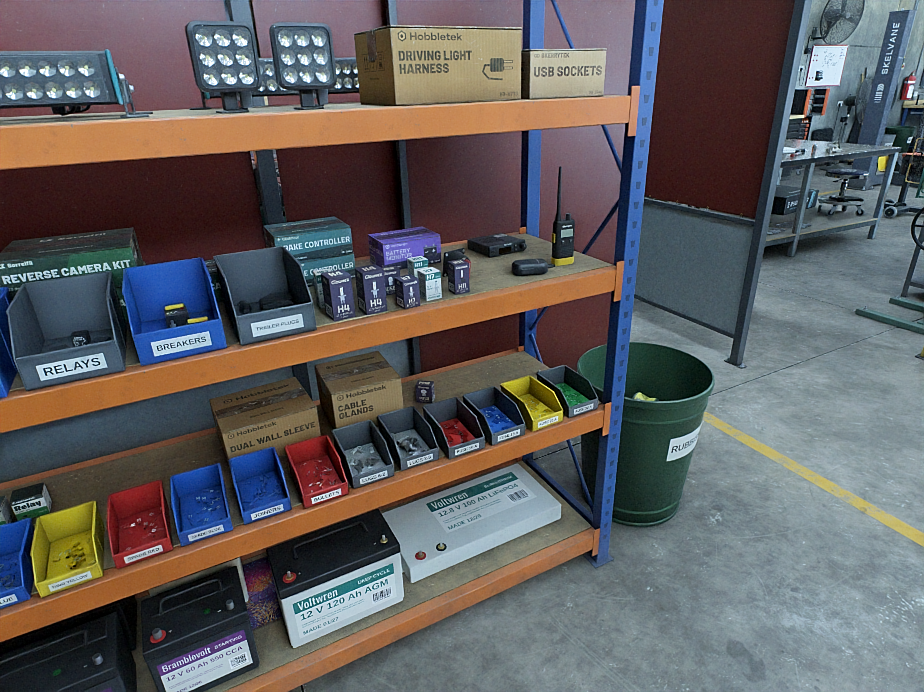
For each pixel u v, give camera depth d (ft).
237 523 4.212
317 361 6.671
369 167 6.154
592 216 7.620
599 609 5.843
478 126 3.855
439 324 4.271
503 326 7.571
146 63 4.927
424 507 6.343
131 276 3.935
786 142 19.198
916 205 22.652
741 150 9.642
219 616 4.559
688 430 6.311
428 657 5.408
